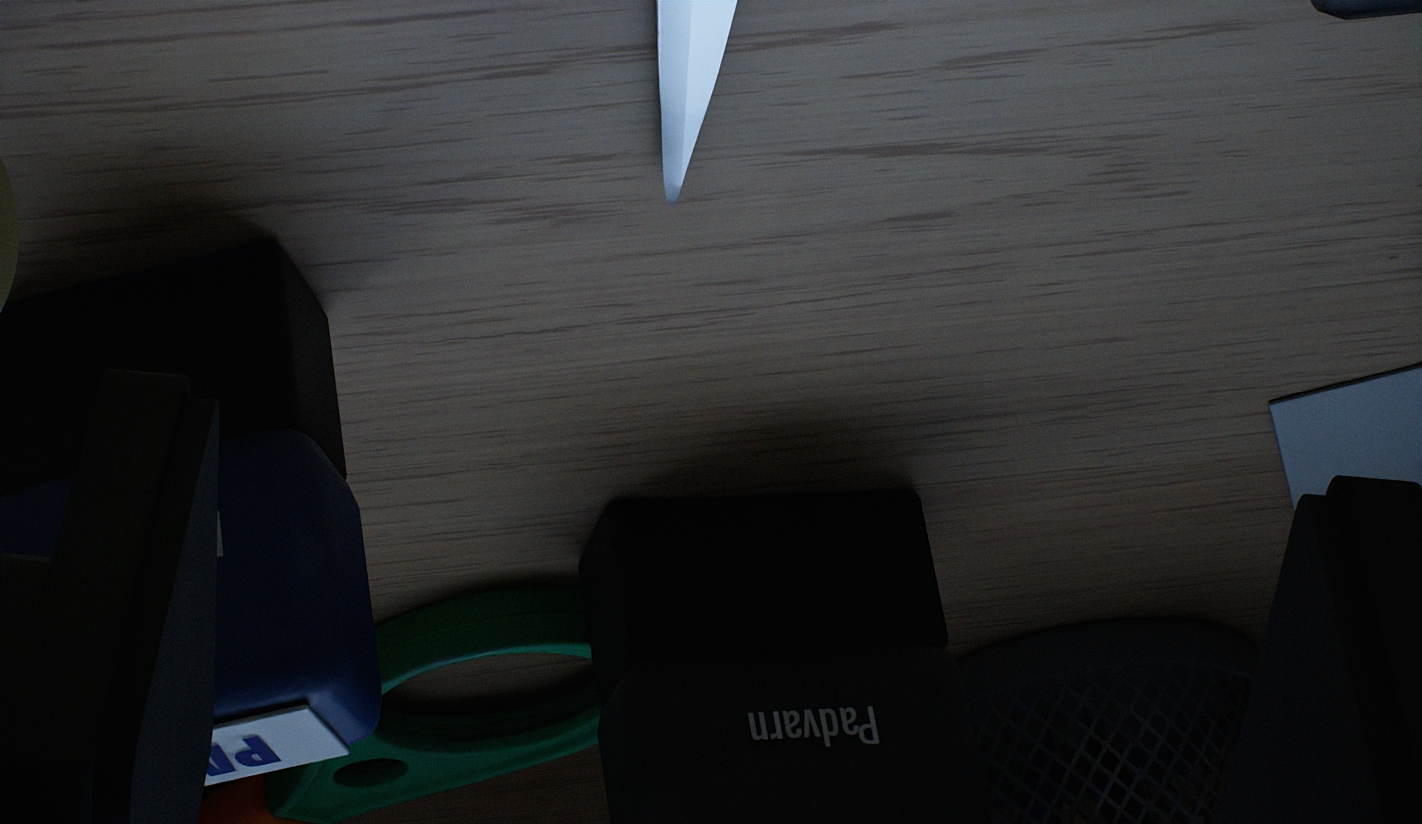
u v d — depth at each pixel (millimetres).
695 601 568
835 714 562
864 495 586
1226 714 711
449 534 577
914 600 578
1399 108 491
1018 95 471
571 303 507
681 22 431
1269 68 475
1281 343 558
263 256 474
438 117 453
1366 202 517
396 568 586
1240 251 525
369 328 505
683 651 563
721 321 520
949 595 637
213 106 442
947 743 565
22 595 201
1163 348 553
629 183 477
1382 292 546
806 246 502
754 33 446
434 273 492
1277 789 212
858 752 560
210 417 207
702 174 478
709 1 427
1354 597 202
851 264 509
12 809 179
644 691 557
